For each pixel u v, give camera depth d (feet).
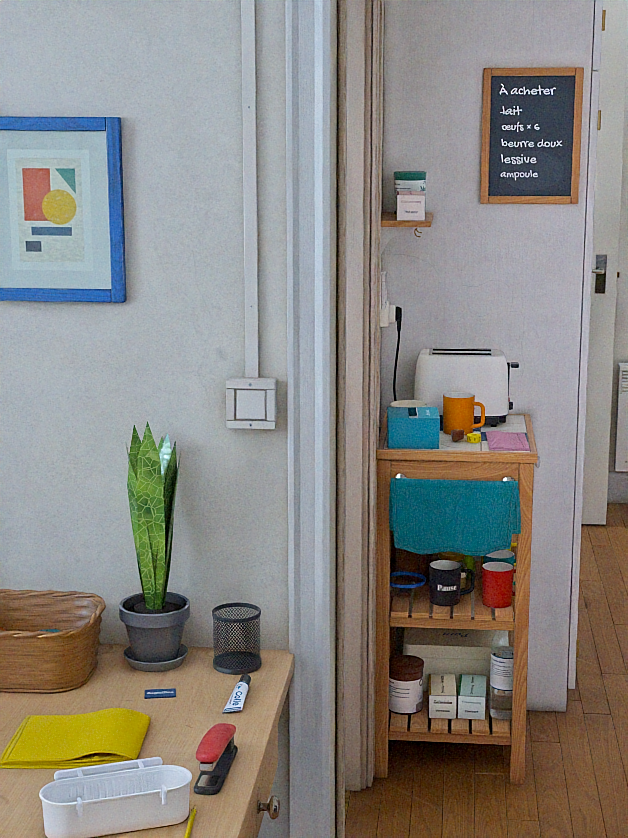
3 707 7.561
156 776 6.470
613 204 18.172
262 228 7.824
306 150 7.679
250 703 7.602
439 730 11.955
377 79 10.706
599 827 11.288
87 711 7.509
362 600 11.549
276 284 7.882
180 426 8.109
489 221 12.481
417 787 11.928
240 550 8.232
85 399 8.129
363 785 11.892
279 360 7.972
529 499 11.452
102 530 8.288
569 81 12.124
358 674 11.642
